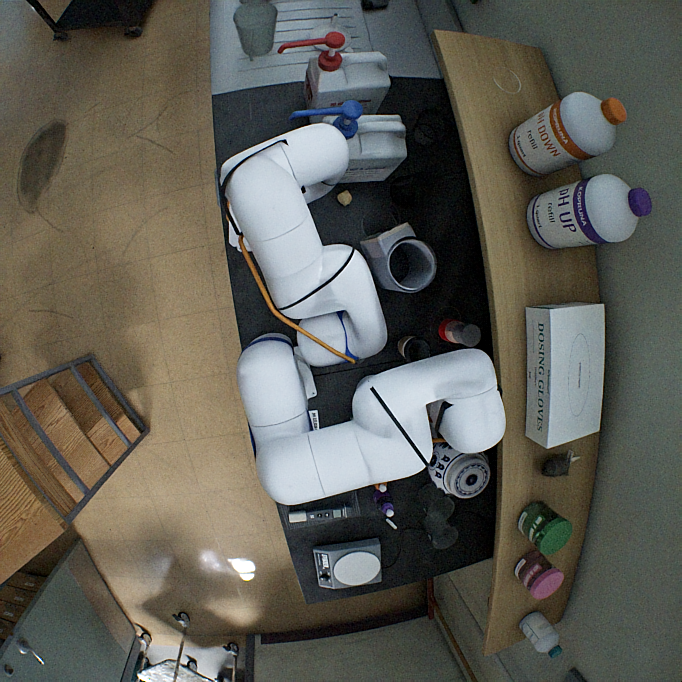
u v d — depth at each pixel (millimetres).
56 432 1281
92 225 1648
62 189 1592
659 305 445
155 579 1890
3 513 795
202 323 1785
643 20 267
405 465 412
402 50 899
